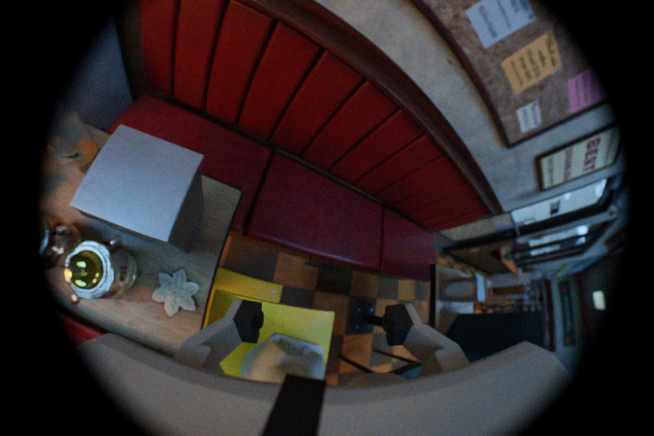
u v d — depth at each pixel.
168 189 0.165
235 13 0.325
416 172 0.856
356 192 1.025
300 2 0.361
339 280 1.312
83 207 0.100
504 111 0.527
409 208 1.146
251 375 0.281
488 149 0.734
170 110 0.551
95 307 0.151
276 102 0.600
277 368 0.274
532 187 0.868
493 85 0.458
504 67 0.388
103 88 0.402
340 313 1.227
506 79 0.419
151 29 0.304
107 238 0.196
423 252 1.250
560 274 3.982
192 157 0.190
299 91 0.563
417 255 1.193
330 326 0.480
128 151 0.142
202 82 0.512
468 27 0.329
